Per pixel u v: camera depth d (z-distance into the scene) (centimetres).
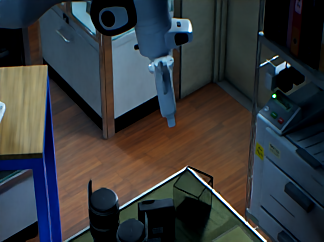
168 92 192.5
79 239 215.9
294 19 276.5
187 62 405.7
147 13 189.5
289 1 279.4
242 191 370.0
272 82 303.1
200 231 216.1
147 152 389.4
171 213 208.3
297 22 275.7
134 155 388.3
